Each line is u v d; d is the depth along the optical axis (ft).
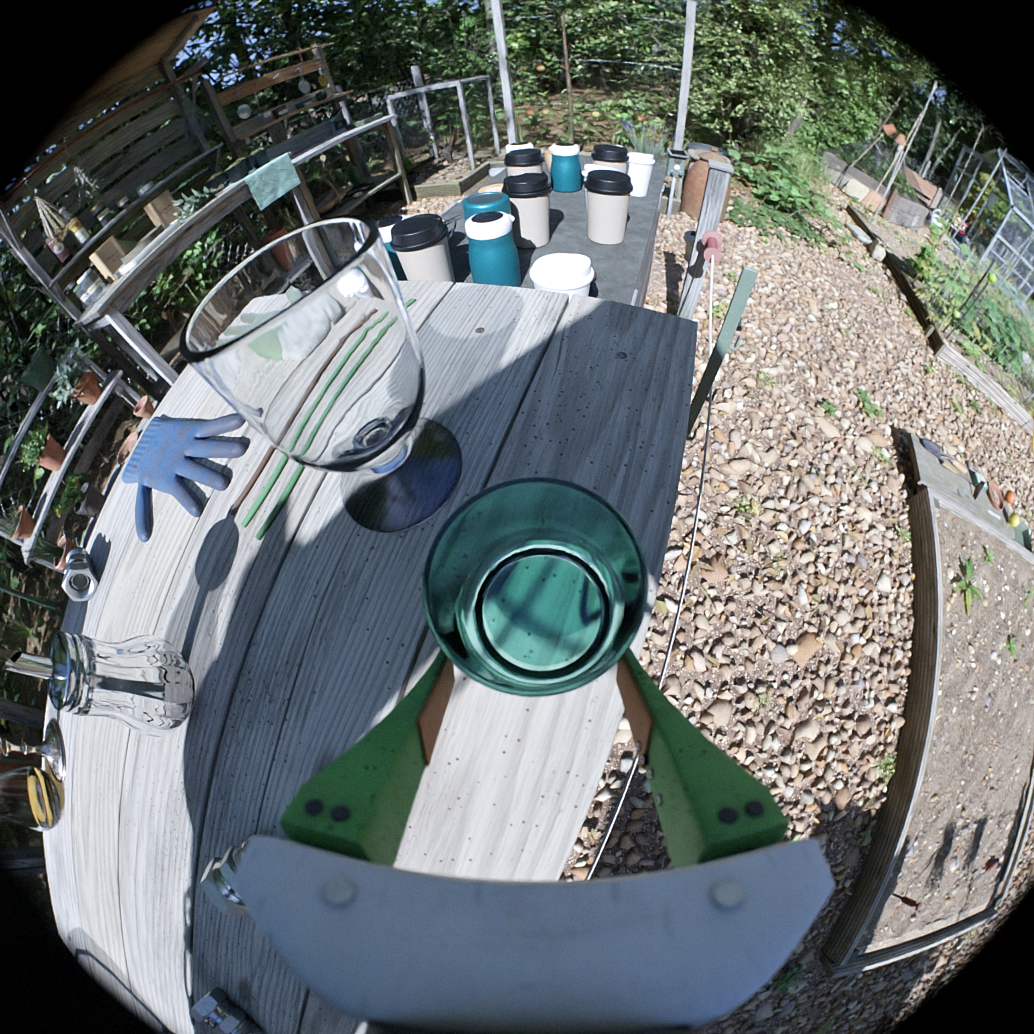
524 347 0.935
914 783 1.787
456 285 1.081
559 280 1.290
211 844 0.507
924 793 1.750
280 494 0.830
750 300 4.520
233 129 2.777
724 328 1.423
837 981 1.123
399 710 0.337
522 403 0.865
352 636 0.691
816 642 2.755
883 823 1.886
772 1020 1.093
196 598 0.746
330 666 0.671
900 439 3.475
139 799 0.531
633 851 2.306
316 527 0.788
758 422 3.649
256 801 0.561
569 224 2.139
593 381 0.871
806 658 2.726
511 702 0.626
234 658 0.684
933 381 3.825
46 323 2.577
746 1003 1.330
